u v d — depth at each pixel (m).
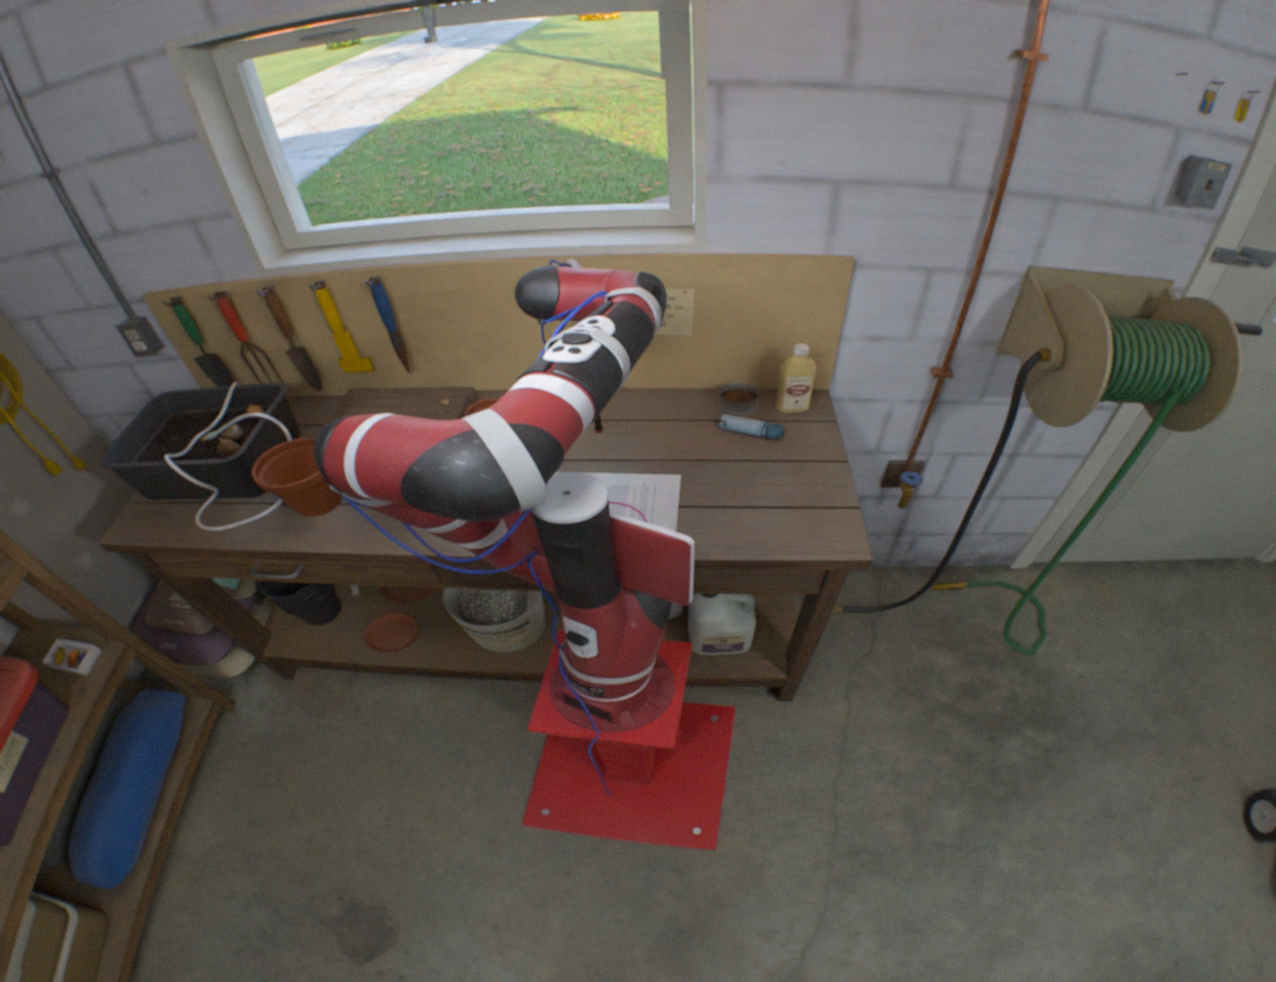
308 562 1.274
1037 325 1.184
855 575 2.108
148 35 0.821
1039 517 1.878
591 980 1.245
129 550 1.229
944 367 1.401
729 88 0.953
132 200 1.111
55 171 1.018
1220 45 0.743
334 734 1.744
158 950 1.231
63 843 1.302
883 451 1.677
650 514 1.224
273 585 1.721
